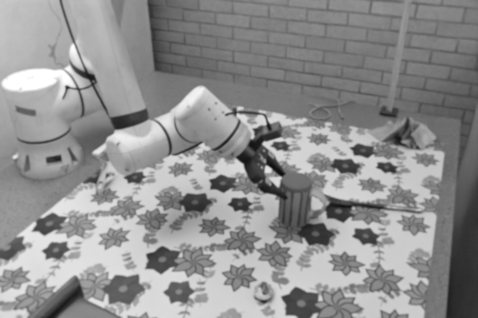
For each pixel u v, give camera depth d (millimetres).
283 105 1860
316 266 1121
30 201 1350
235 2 2778
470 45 2387
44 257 1156
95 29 1038
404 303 1025
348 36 2611
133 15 2515
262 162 1173
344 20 2576
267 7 2716
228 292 1056
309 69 2798
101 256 1157
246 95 1943
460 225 2088
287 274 1100
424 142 1562
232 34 2890
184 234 1222
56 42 2051
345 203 1313
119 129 1104
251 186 1399
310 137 1641
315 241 1194
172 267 1123
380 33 2534
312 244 1185
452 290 1886
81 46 1363
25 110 1345
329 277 1091
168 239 1206
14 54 1861
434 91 2574
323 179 1425
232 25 2856
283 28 2737
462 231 1977
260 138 1134
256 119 1760
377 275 1094
